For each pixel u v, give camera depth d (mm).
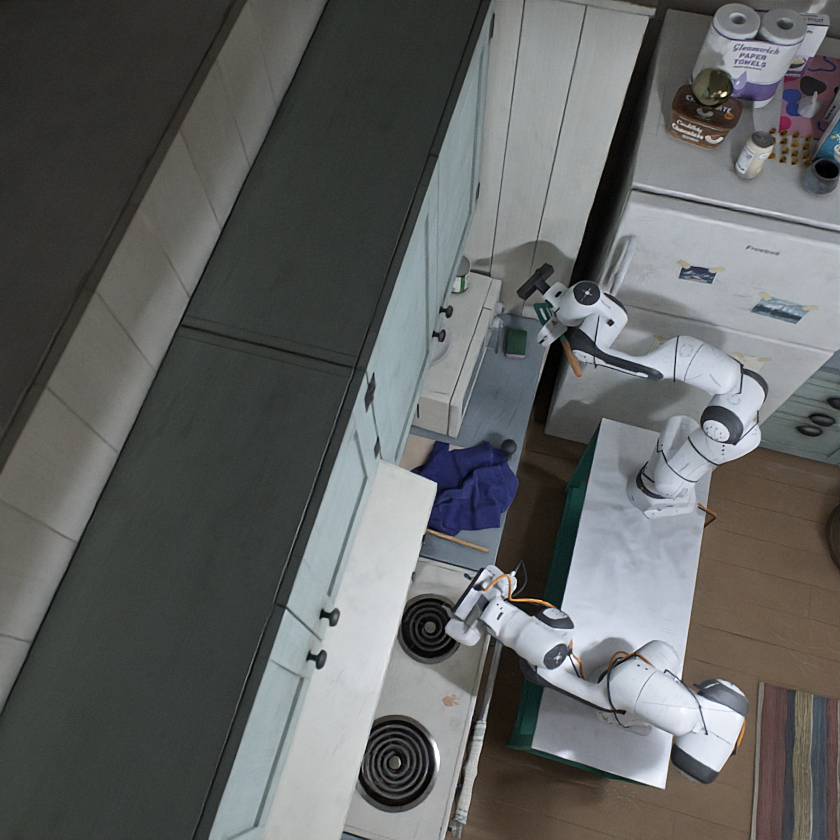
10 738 1012
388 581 1548
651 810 2882
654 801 2894
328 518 1259
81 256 1025
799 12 2015
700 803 2891
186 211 1199
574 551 2476
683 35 2217
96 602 1083
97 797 983
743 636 3137
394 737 2177
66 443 1026
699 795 2901
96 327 1030
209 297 1286
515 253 2382
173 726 1017
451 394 2279
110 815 975
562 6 1581
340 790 1406
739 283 2148
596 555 2471
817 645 3120
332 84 1479
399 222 1347
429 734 2151
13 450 918
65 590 1090
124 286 1074
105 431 1118
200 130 1181
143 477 1158
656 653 1985
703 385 1922
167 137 1113
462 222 2059
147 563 1105
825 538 3298
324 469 1164
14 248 1030
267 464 1165
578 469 3050
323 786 1393
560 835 2849
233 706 1027
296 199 1368
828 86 2134
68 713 1024
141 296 1126
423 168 1399
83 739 1011
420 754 2120
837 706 3021
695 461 2118
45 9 1215
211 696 1032
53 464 1007
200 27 1198
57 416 990
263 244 1329
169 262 1185
